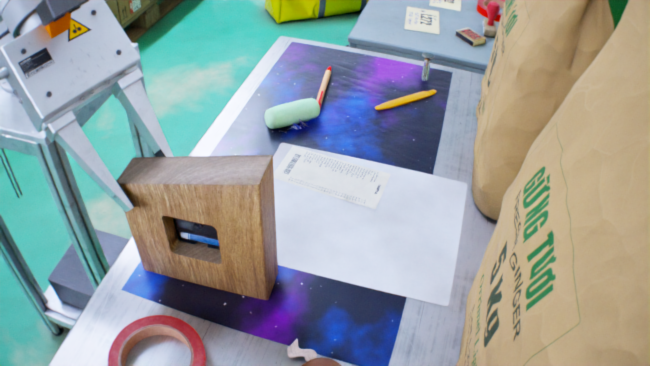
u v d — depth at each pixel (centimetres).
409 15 113.0
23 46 45.7
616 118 31.2
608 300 24.1
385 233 66.8
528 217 37.1
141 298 58.8
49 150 82.6
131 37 276.7
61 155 86.4
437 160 77.5
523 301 32.7
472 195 72.2
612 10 83.4
